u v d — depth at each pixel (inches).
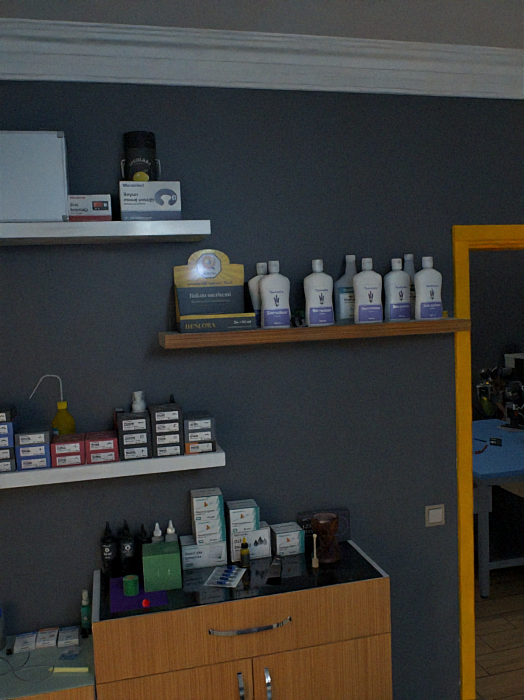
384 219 92.03
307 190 88.99
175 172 84.48
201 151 85.13
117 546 85.67
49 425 78.32
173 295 85.42
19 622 83.18
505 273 247.06
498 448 167.32
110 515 85.19
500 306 247.42
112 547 81.67
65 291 82.05
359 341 92.25
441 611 98.32
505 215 96.74
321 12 75.99
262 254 88.01
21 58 77.69
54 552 83.72
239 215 86.90
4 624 78.83
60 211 73.97
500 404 238.66
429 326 84.60
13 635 82.04
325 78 87.53
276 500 90.70
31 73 78.79
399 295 87.08
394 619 96.44
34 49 77.60
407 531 96.03
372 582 77.97
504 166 96.19
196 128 84.78
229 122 85.79
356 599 77.59
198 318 78.20
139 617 71.28
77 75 80.17
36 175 73.13
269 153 87.37
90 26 76.38
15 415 76.96
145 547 79.10
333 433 92.16
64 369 82.62
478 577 158.86
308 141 88.59
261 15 76.14
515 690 113.14
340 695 77.88
